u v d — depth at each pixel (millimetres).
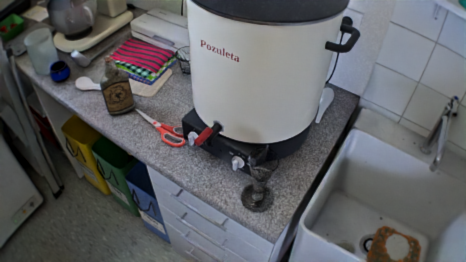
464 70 801
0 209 1374
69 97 1036
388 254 1036
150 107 1015
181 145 910
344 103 1061
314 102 775
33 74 1118
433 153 955
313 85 712
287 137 804
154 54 1137
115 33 1301
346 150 1066
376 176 1075
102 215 1689
